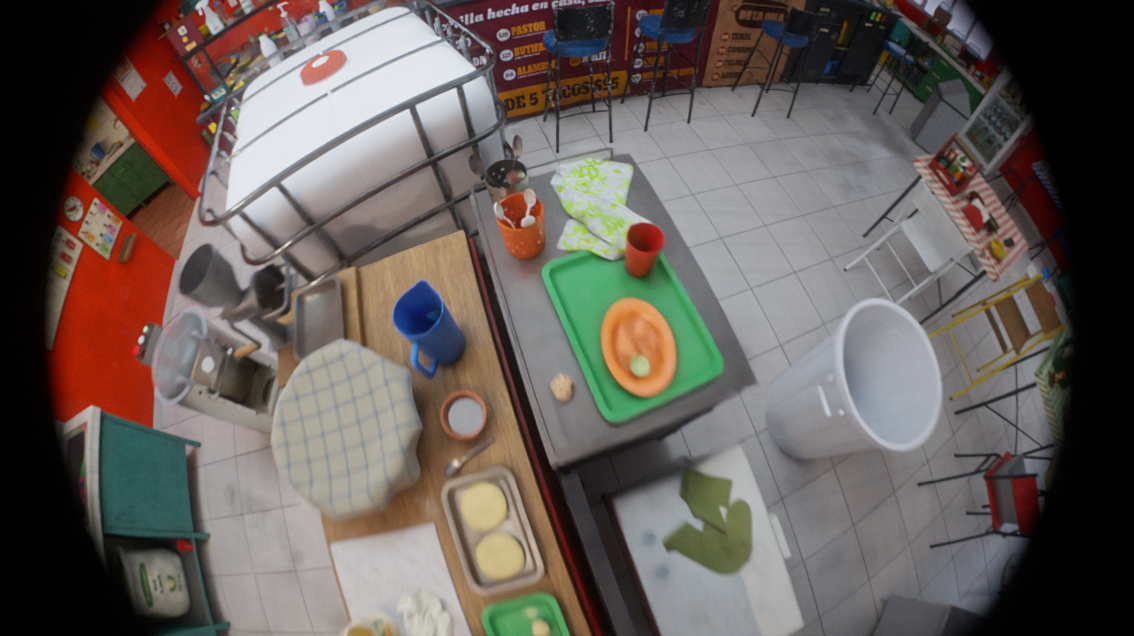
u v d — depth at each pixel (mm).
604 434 735
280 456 678
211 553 1381
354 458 702
